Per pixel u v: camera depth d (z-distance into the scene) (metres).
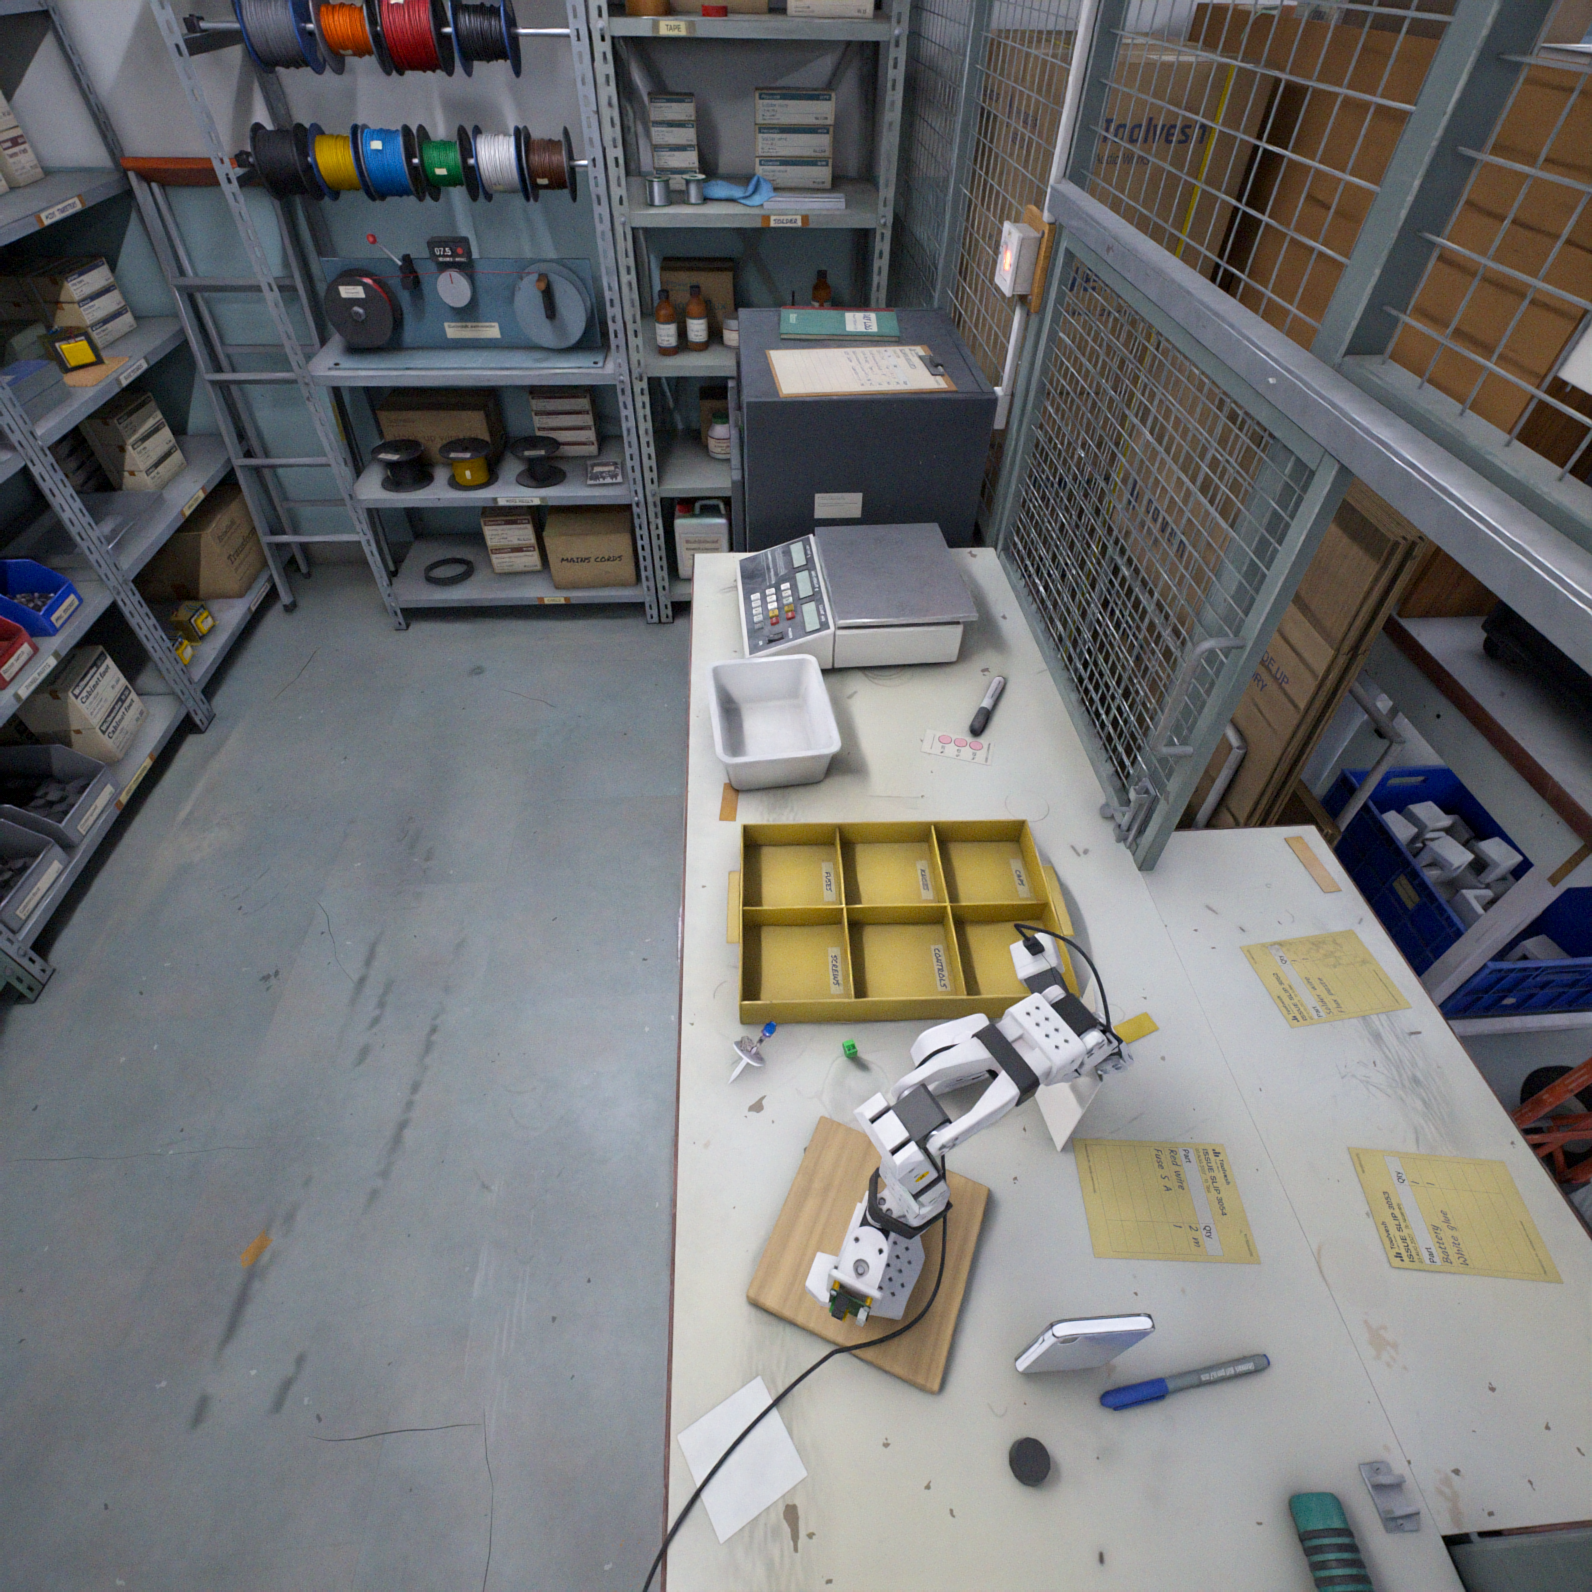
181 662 2.421
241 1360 1.425
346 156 2.021
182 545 2.651
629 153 2.350
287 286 2.399
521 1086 1.770
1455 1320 0.719
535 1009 1.896
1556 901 2.017
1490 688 1.446
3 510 2.371
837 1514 0.623
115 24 2.100
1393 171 0.623
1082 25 1.111
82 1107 1.720
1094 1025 0.611
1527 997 1.898
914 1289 0.714
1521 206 1.315
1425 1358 0.699
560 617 2.964
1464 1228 0.770
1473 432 0.579
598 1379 1.417
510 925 2.053
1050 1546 0.613
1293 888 1.043
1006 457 1.530
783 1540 0.612
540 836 2.254
